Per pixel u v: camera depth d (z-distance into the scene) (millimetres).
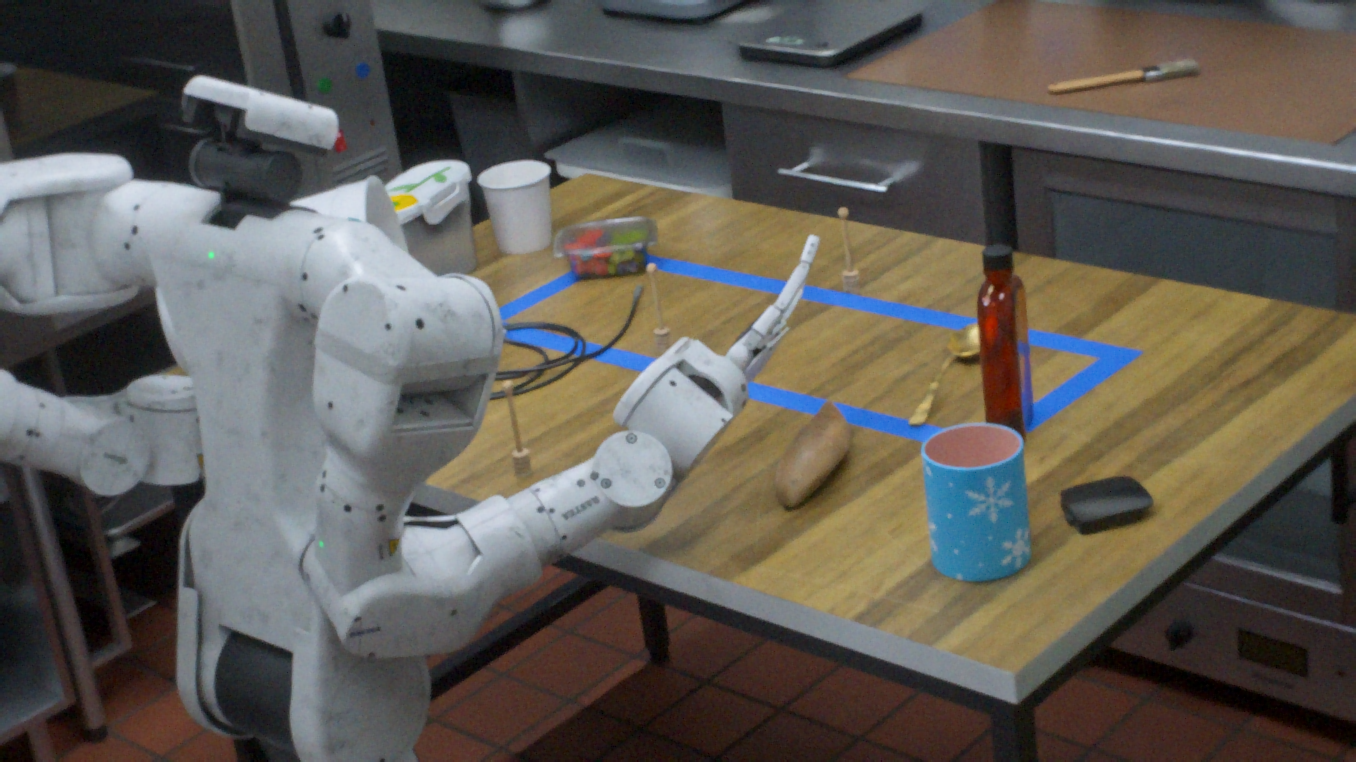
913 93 3306
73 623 3616
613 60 3642
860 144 3383
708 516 2396
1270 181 2918
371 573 2129
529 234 3142
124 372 3804
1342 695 3238
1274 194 2996
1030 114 3161
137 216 2245
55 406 2251
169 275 2218
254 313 2148
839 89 3365
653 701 3612
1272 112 3040
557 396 2715
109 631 4035
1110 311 2740
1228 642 3339
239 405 2203
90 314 3449
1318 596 3199
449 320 2044
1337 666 3224
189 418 2340
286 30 3545
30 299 2258
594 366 2781
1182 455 2389
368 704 2276
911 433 2512
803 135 3452
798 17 3624
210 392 2228
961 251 2967
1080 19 3523
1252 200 3022
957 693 2128
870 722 3483
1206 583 3324
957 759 3368
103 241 2265
